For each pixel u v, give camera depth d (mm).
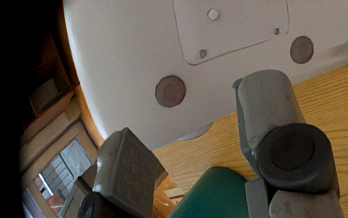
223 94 117
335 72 189
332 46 153
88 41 68
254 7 108
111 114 87
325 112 211
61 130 1548
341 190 255
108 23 68
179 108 103
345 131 216
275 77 56
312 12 132
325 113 212
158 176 1338
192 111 109
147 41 81
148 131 98
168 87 94
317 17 136
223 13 99
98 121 91
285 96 54
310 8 130
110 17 67
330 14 141
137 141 64
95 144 1931
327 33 146
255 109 51
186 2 86
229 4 99
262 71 59
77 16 60
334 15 144
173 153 305
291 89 56
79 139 1783
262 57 123
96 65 74
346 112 205
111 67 77
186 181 331
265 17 114
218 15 96
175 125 107
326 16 140
